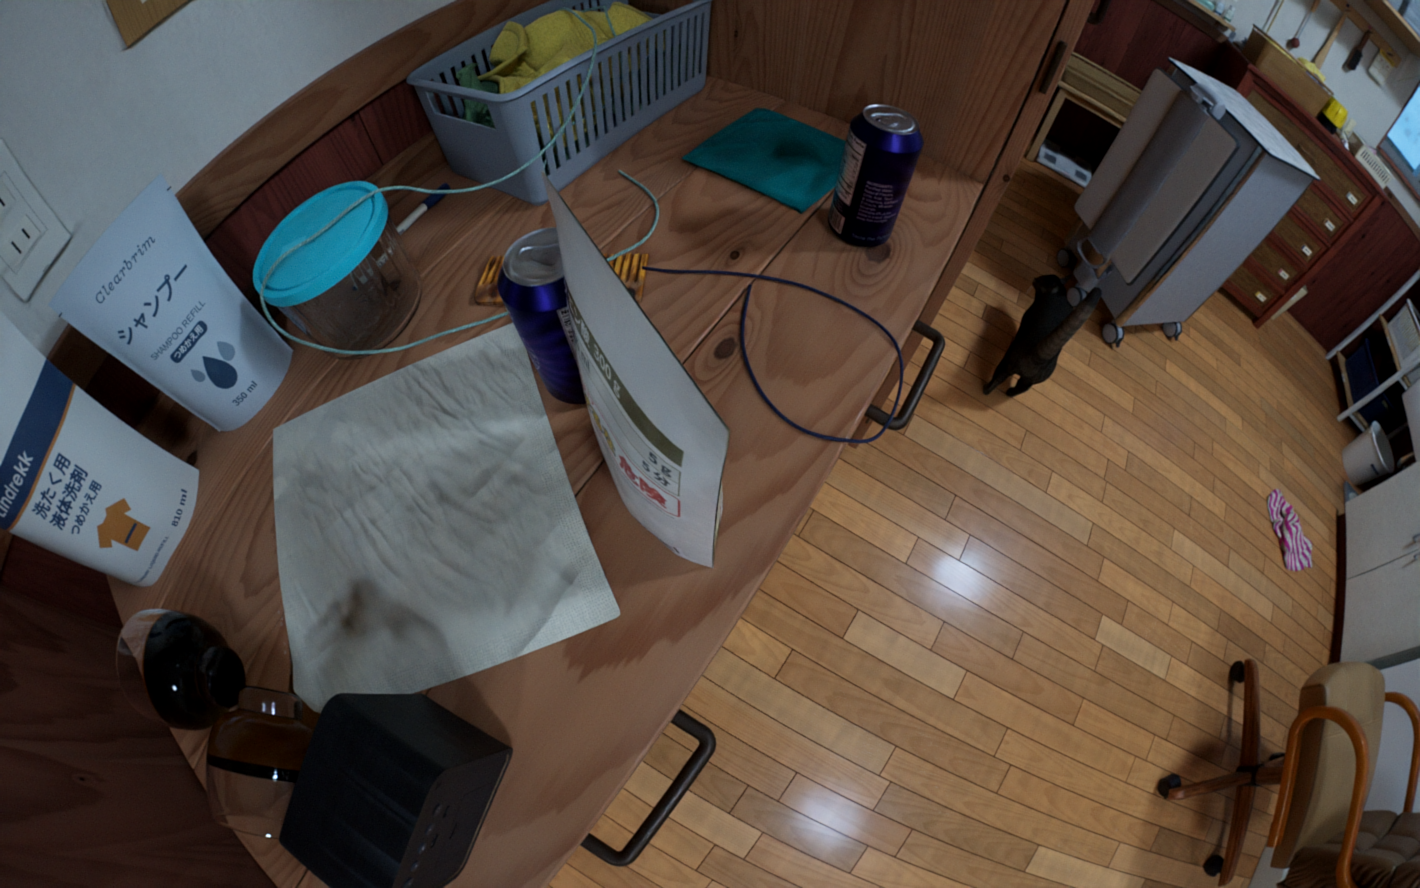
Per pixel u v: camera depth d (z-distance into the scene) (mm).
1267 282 1451
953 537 1156
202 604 257
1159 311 1347
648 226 438
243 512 297
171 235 209
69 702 140
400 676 259
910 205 472
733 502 327
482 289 394
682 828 845
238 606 263
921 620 1065
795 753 929
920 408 1315
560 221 180
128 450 220
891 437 1272
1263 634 1001
